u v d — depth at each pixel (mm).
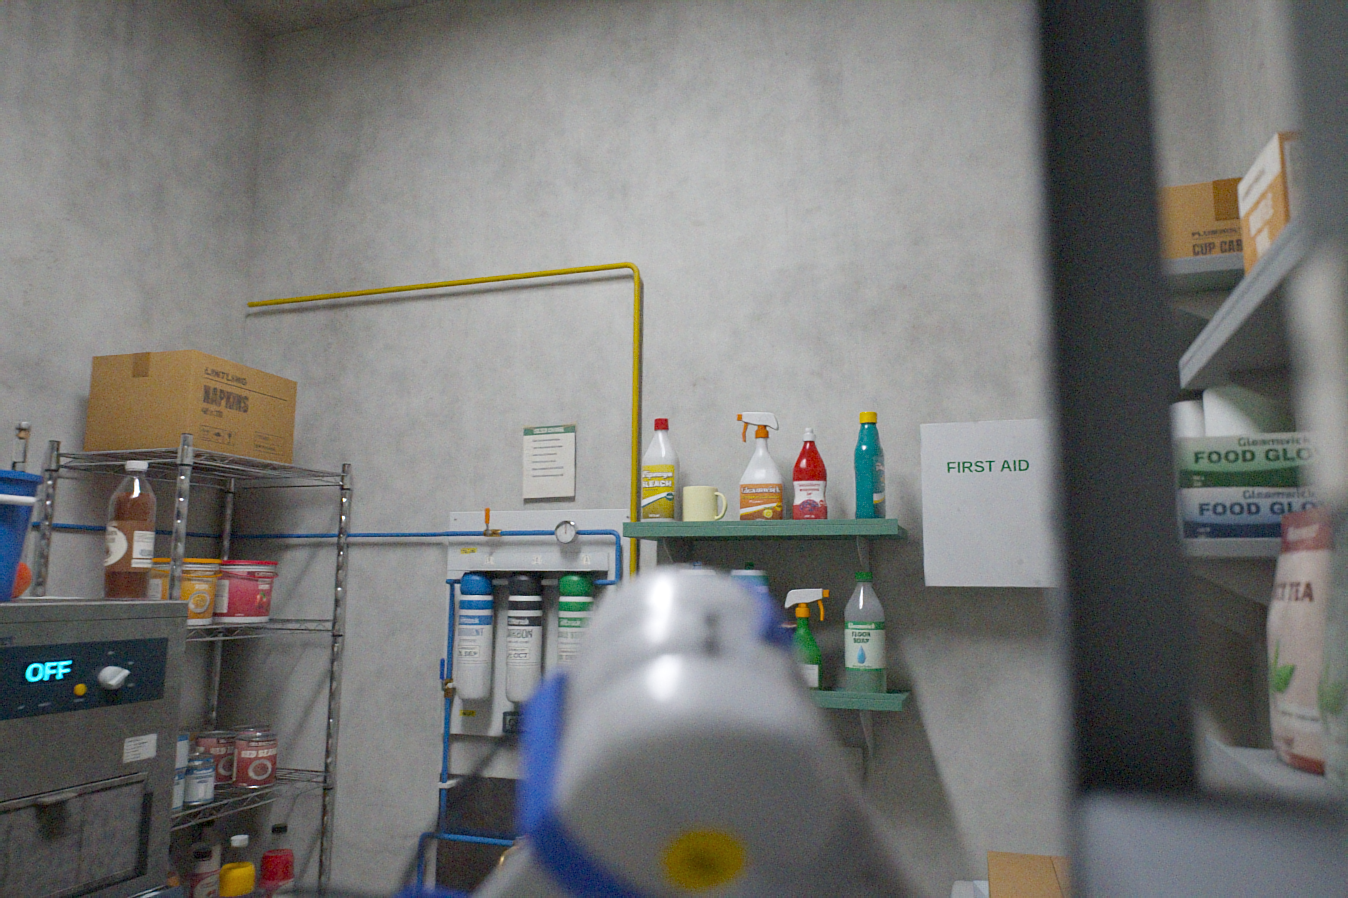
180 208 2733
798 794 288
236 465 2498
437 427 2679
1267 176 983
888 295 2321
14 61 2281
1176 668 276
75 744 1753
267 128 3036
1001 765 2095
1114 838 207
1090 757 279
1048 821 2051
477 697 2403
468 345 2684
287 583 2768
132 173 2584
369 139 2899
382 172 2865
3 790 1625
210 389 2309
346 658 2669
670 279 2513
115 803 1818
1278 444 1173
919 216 2324
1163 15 2207
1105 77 305
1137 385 289
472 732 2490
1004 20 2324
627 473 2476
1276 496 1168
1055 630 267
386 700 2610
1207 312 1263
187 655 2695
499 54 2789
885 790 2165
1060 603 255
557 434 2540
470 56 2821
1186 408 1471
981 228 2272
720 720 286
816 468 2146
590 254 2600
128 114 2579
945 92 2346
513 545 2527
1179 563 279
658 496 2252
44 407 2319
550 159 2683
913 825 2136
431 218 2785
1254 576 1203
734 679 301
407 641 2615
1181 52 2183
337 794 2618
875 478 2056
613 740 292
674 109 2580
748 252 2453
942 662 2164
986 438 2086
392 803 2560
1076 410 294
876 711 2181
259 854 2671
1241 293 826
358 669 2652
